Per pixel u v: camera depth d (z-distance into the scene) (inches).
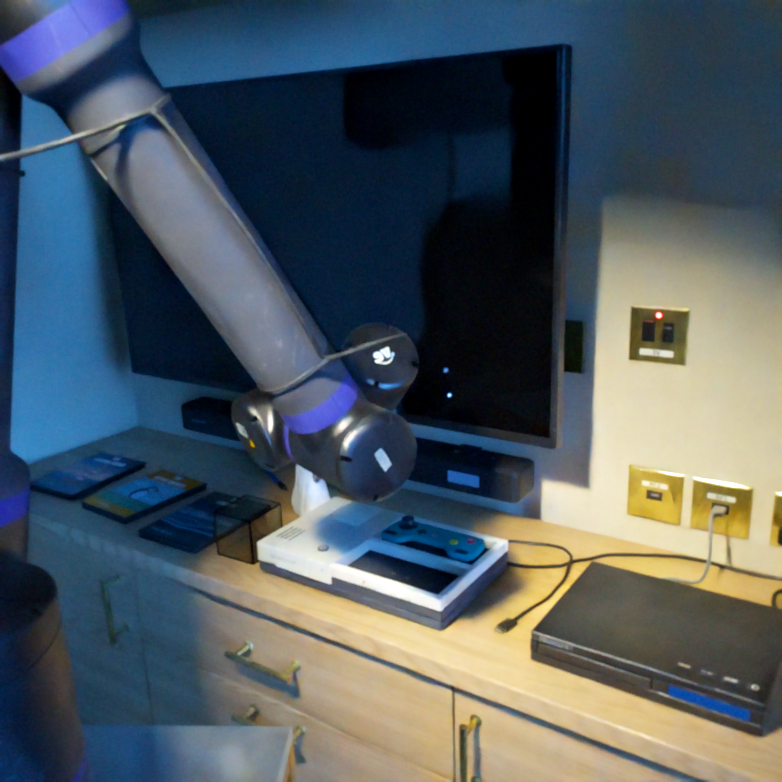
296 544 48.69
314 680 47.51
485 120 44.58
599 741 37.18
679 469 49.73
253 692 51.21
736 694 34.47
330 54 56.12
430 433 59.73
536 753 39.47
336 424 32.95
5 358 30.68
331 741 48.08
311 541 48.99
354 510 52.99
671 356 47.96
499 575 48.31
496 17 48.85
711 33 42.59
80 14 23.93
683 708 35.94
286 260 55.34
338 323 54.19
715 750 33.86
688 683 35.49
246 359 31.31
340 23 55.04
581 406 52.33
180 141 26.44
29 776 25.30
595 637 38.81
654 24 44.03
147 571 54.37
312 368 31.54
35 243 68.02
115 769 33.94
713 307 46.12
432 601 42.39
